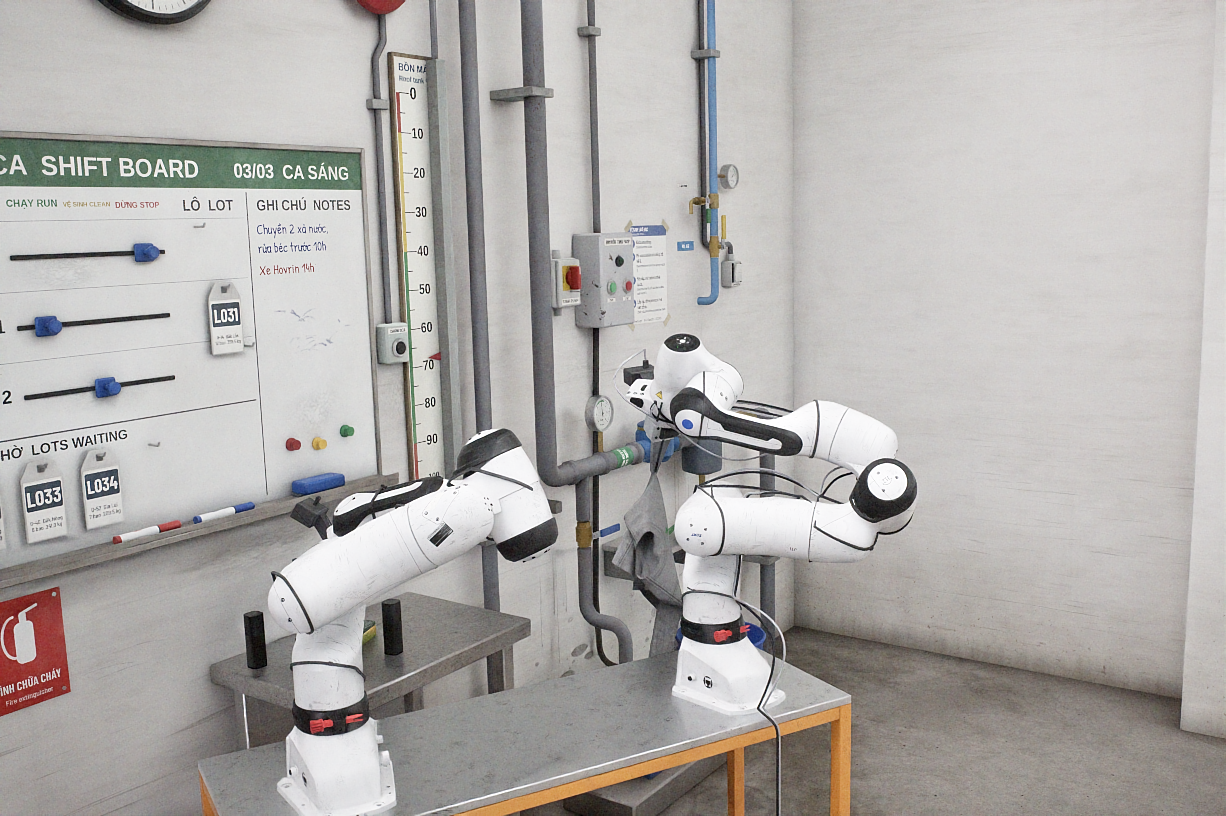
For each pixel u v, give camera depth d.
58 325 1.949
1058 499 3.871
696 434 2.199
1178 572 3.680
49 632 2.027
